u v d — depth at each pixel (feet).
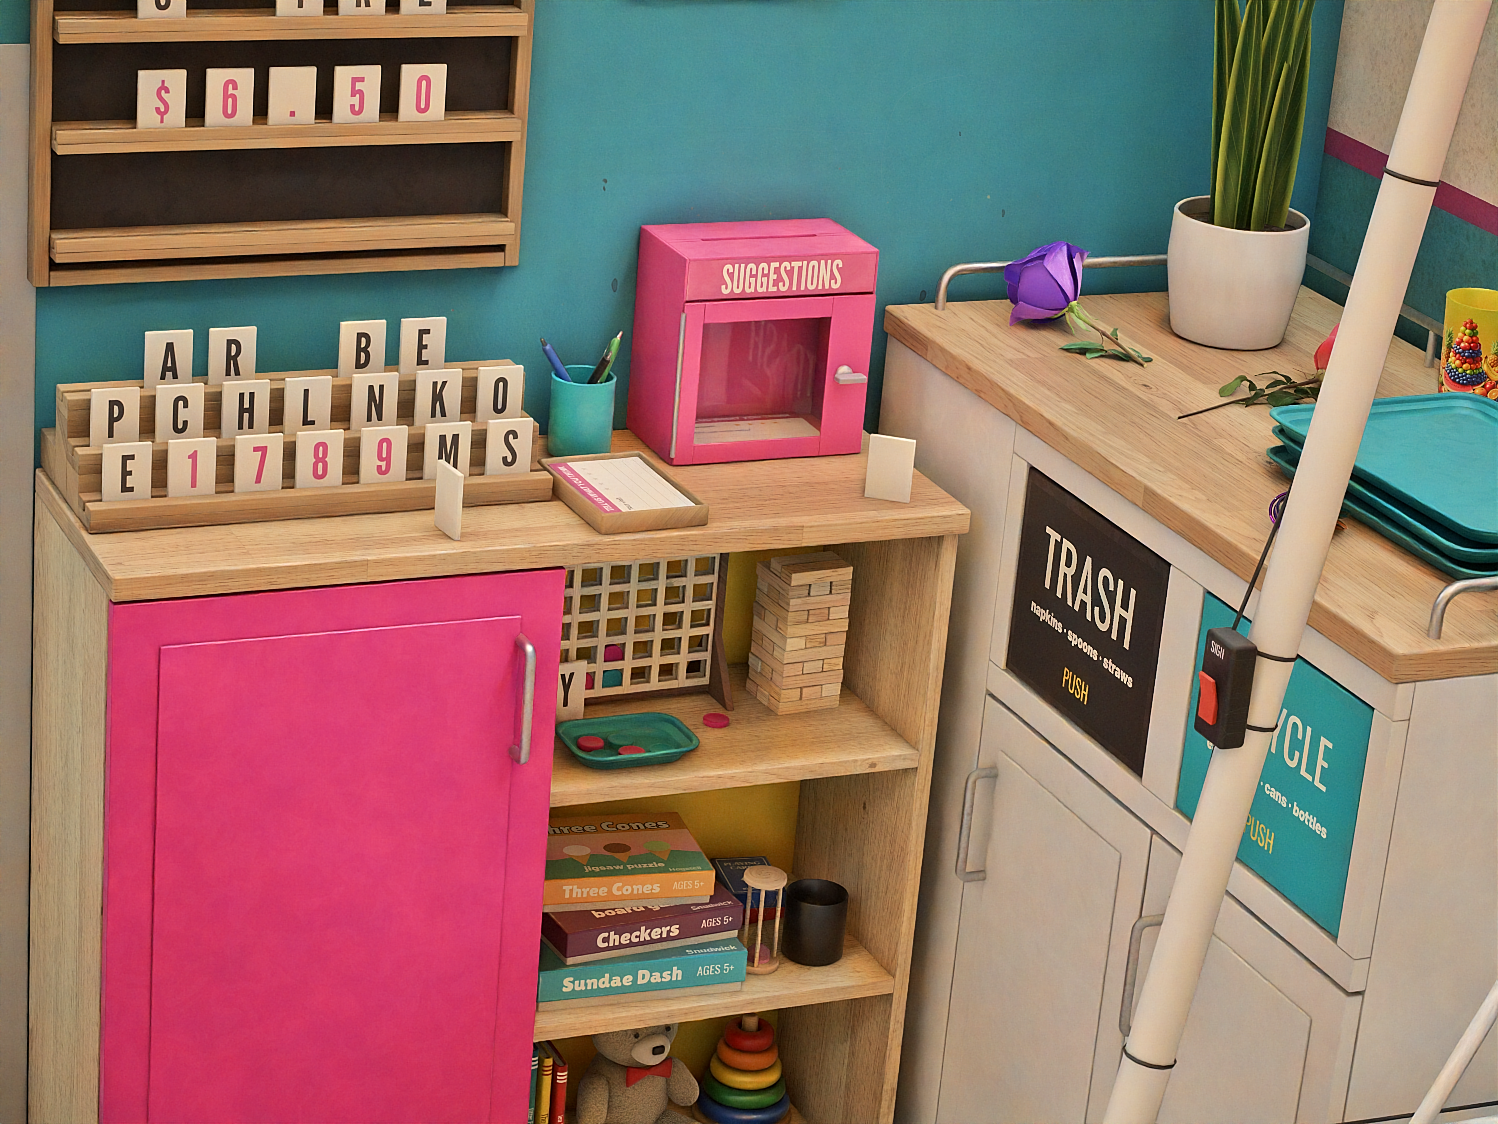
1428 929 10.462
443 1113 12.124
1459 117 12.608
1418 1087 10.679
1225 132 12.395
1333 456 9.213
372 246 11.784
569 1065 13.439
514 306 12.269
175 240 11.497
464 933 11.896
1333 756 10.415
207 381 11.624
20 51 11.238
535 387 12.415
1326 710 10.430
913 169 12.713
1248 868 10.912
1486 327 11.888
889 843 12.746
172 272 11.613
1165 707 11.257
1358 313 9.119
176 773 11.244
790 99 12.413
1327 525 9.280
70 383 11.713
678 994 12.515
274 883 11.532
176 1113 11.695
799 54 12.364
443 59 11.792
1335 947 10.471
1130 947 11.327
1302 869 10.612
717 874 13.199
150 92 11.312
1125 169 13.075
